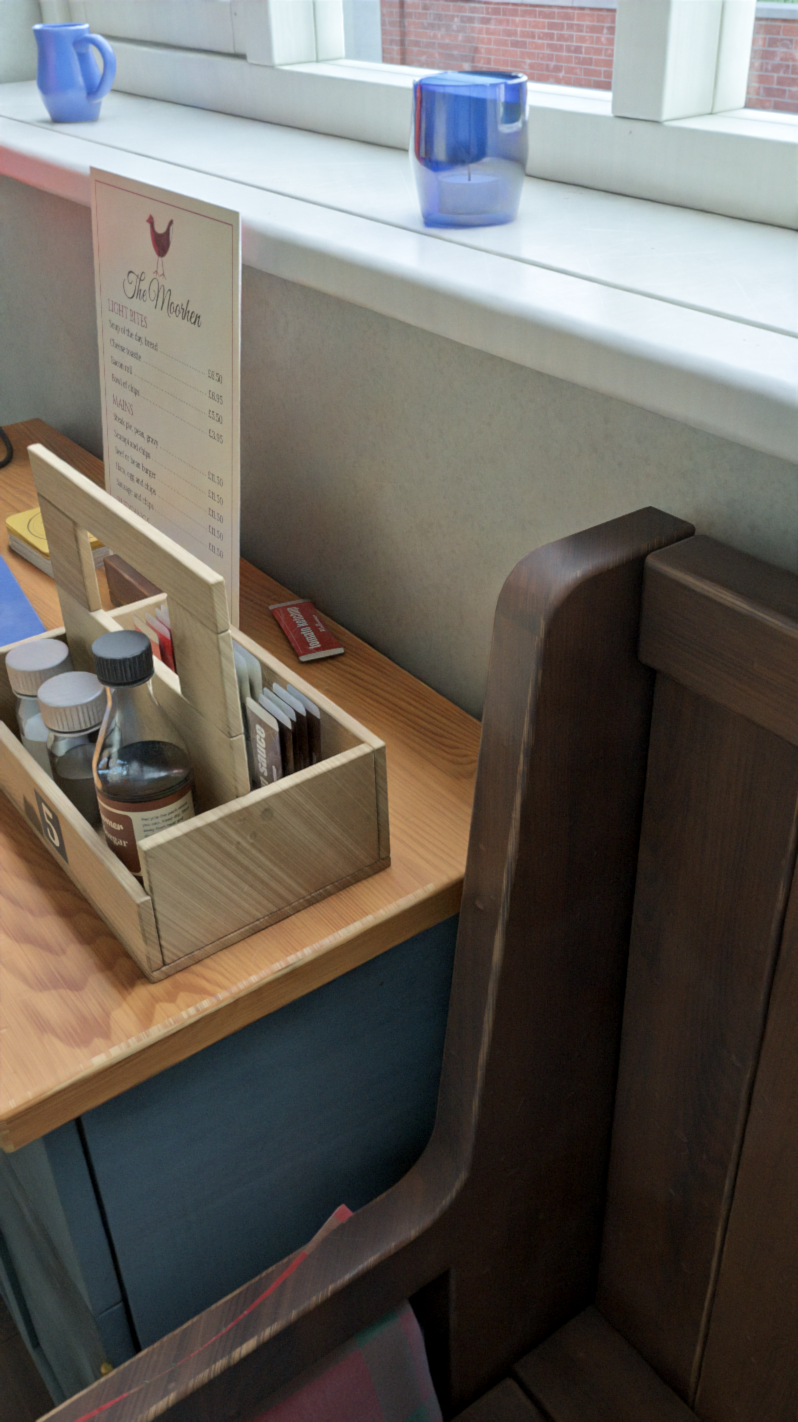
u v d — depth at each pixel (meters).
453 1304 0.799
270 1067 0.682
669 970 0.698
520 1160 0.766
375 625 0.939
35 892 0.691
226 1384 0.677
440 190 0.737
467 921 0.669
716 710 0.593
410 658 0.913
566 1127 0.784
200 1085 0.653
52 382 1.330
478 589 0.810
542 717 0.588
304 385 0.901
